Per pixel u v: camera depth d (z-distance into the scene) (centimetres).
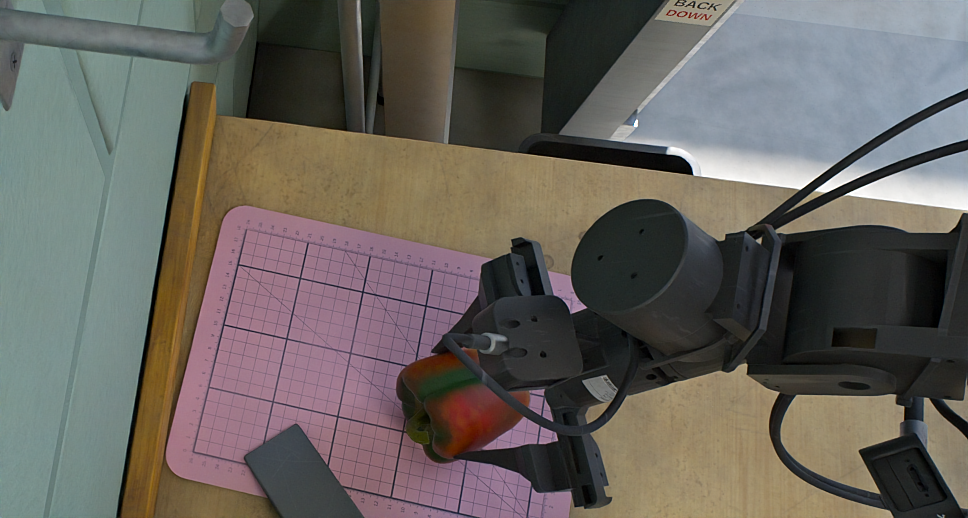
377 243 69.2
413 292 68.2
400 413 65.9
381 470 64.8
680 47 114.8
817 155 165.4
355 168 71.1
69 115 32.8
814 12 172.9
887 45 171.3
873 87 169.0
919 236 38.8
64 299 36.0
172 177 67.2
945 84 169.3
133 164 48.4
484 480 64.7
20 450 32.1
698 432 66.0
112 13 37.3
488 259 68.9
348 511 60.9
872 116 167.5
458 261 68.8
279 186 70.6
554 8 147.9
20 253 28.7
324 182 70.8
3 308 27.6
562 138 122.1
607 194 70.7
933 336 37.2
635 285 42.0
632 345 47.4
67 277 36.0
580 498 52.2
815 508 64.7
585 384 50.8
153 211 58.4
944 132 166.8
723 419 66.3
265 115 166.5
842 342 41.0
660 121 166.9
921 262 39.2
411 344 67.2
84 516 47.6
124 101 43.9
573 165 71.3
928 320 38.7
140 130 49.2
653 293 41.1
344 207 70.2
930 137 166.5
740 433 66.0
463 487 64.6
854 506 64.8
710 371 47.2
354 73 92.4
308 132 71.8
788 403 49.2
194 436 65.3
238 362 66.7
